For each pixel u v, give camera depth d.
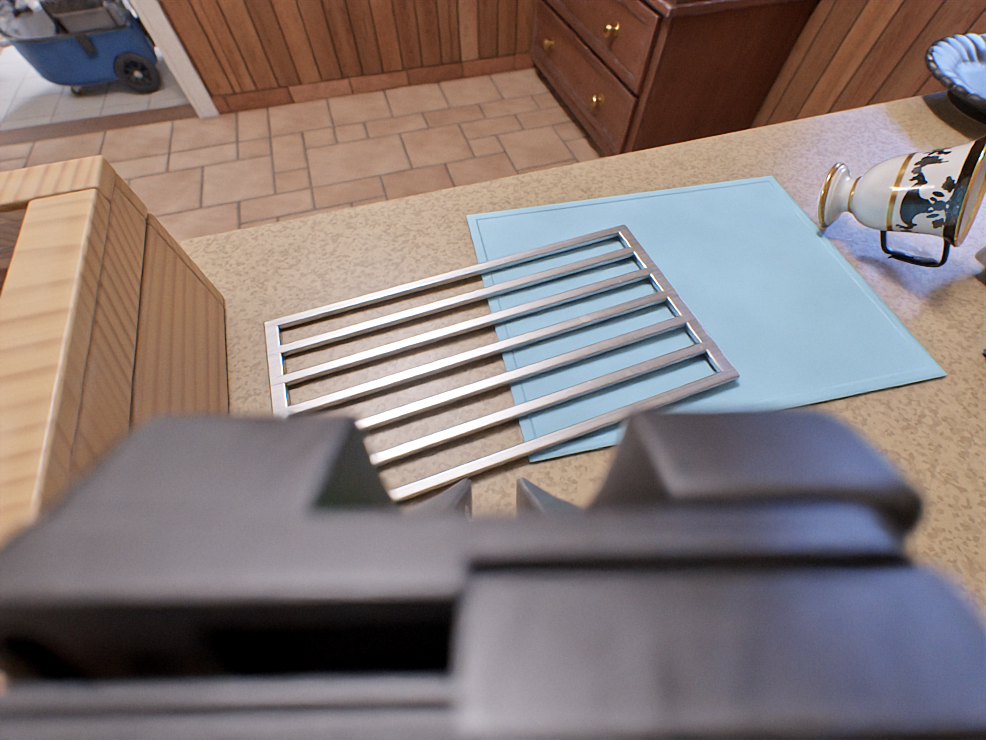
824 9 1.292
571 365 0.215
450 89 2.094
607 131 1.633
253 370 0.213
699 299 0.240
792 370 0.216
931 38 1.079
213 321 0.214
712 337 0.226
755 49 1.370
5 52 2.213
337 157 1.787
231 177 1.705
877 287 0.250
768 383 0.212
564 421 0.199
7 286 0.128
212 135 1.855
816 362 0.219
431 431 0.198
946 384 0.216
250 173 1.721
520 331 0.226
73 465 0.108
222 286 0.242
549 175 0.300
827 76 1.334
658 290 0.238
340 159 1.780
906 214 0.229
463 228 0.270
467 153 1.818
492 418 0.195
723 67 1.387
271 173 1.723
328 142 1.842
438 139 1.869
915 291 0.249
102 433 0.120
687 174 0.304
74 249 0.136
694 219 0.275
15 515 0.094
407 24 1.888
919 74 1.120
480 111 1.993
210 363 0.197
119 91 2.031
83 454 0.112
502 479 0.186
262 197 1.647
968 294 0.248
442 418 0.201
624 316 0.233
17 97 1.988
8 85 2.043
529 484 0.125
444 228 0.270
